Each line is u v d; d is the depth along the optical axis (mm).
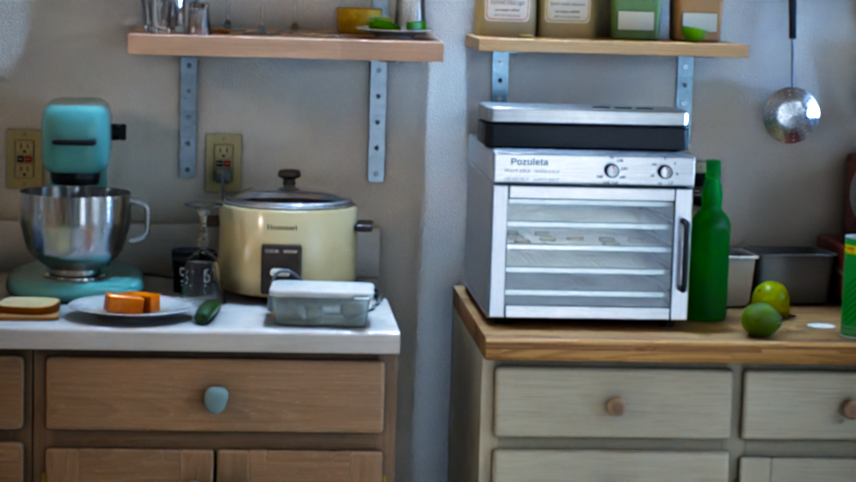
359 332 3493
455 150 4107
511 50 3849
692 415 3622
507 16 3965
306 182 4091
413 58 3770
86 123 3674
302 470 3532
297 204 3728
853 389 3640
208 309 3526
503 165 3629
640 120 3721
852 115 4163
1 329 3441
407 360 4155
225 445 3536
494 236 3644
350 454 3536
